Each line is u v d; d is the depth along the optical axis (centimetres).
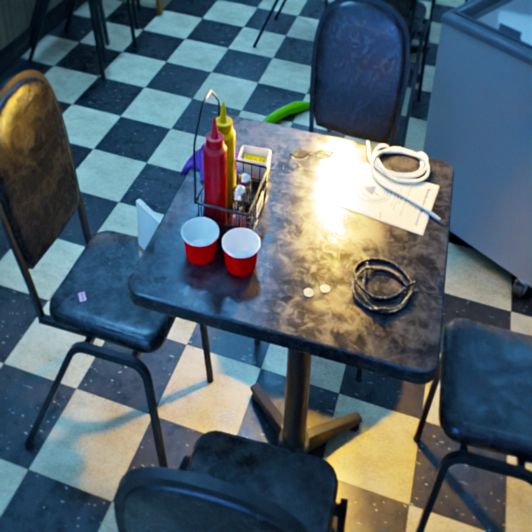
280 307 162.2
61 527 210.1
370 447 235.8
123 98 392.2
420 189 198.3
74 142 358.2
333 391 252.0
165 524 116.2
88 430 235.0
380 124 256.8
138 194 329.6
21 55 421.3
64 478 221.8
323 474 167.6
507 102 267.8
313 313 161.3
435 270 174.2
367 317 161.3
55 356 257.1
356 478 227.1
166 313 163.2
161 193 331.1
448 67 283.4
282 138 214.1
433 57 448.7
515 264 287.1
